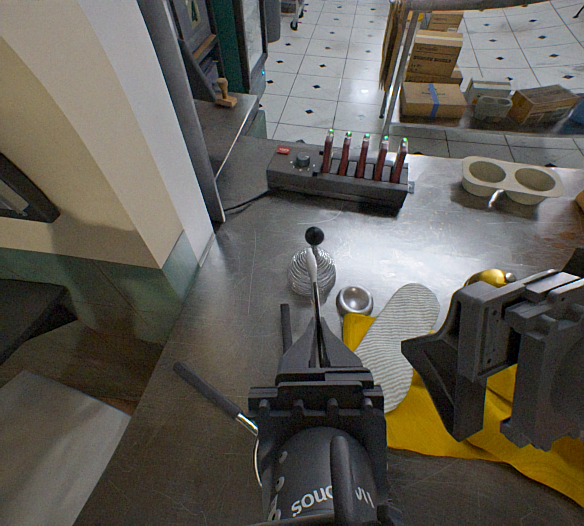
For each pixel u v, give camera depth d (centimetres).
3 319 47.7
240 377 43.4
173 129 41.1
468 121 219.1
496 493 37.1
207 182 57.4
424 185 74.5
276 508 15.0
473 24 398.5
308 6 437.7
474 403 19.0
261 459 18.7
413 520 35.3
